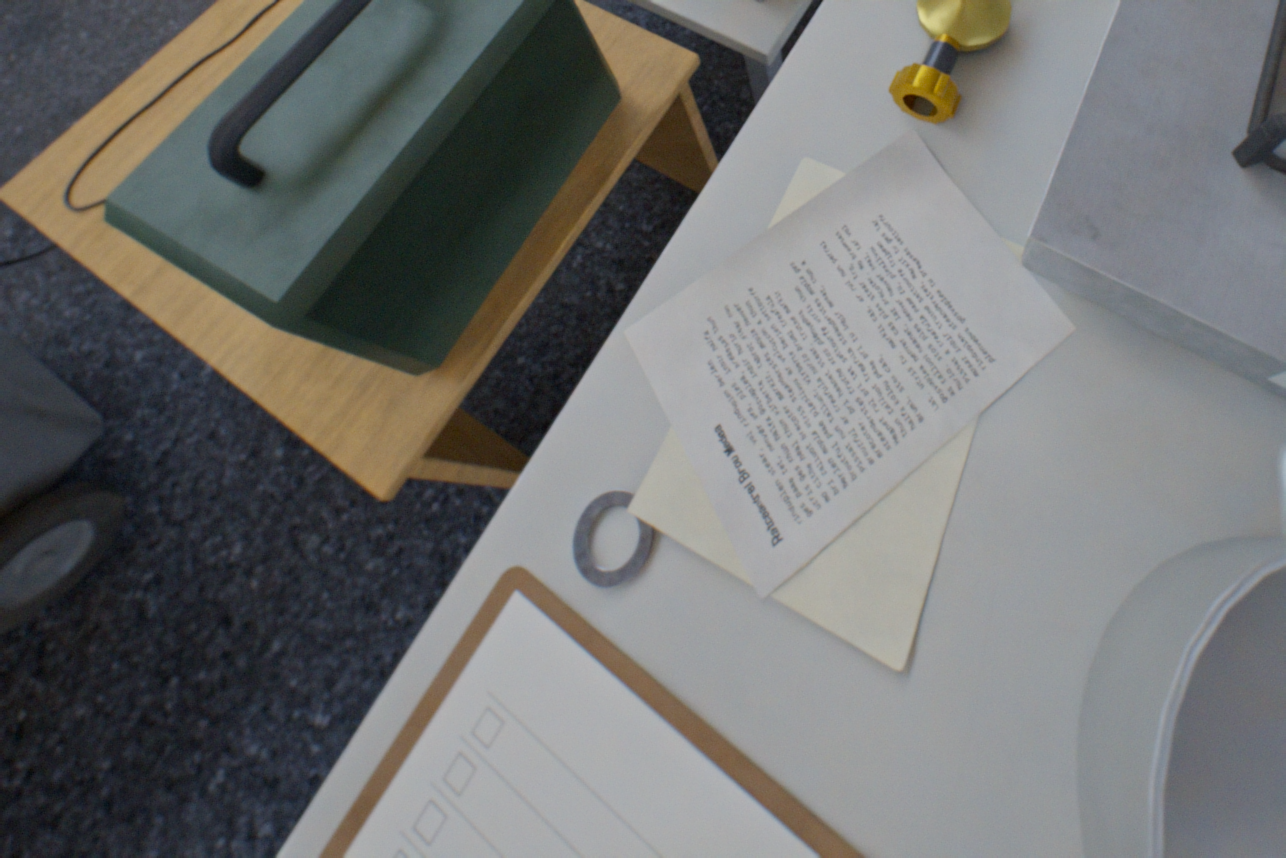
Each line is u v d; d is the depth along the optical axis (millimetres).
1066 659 352
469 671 353
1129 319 405
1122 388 413
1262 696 339
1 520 919
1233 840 315
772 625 362
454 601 371
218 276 521
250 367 698
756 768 333
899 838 321
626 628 363
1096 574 369
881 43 540
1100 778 297
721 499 390
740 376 422
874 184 479
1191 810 320
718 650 358
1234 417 404
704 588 371
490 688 350
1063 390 414
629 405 417
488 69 610
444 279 643
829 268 453
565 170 766
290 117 582
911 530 380
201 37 906
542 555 381
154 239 539
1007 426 405
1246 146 382
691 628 363
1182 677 261
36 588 944
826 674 352
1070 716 341
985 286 444
